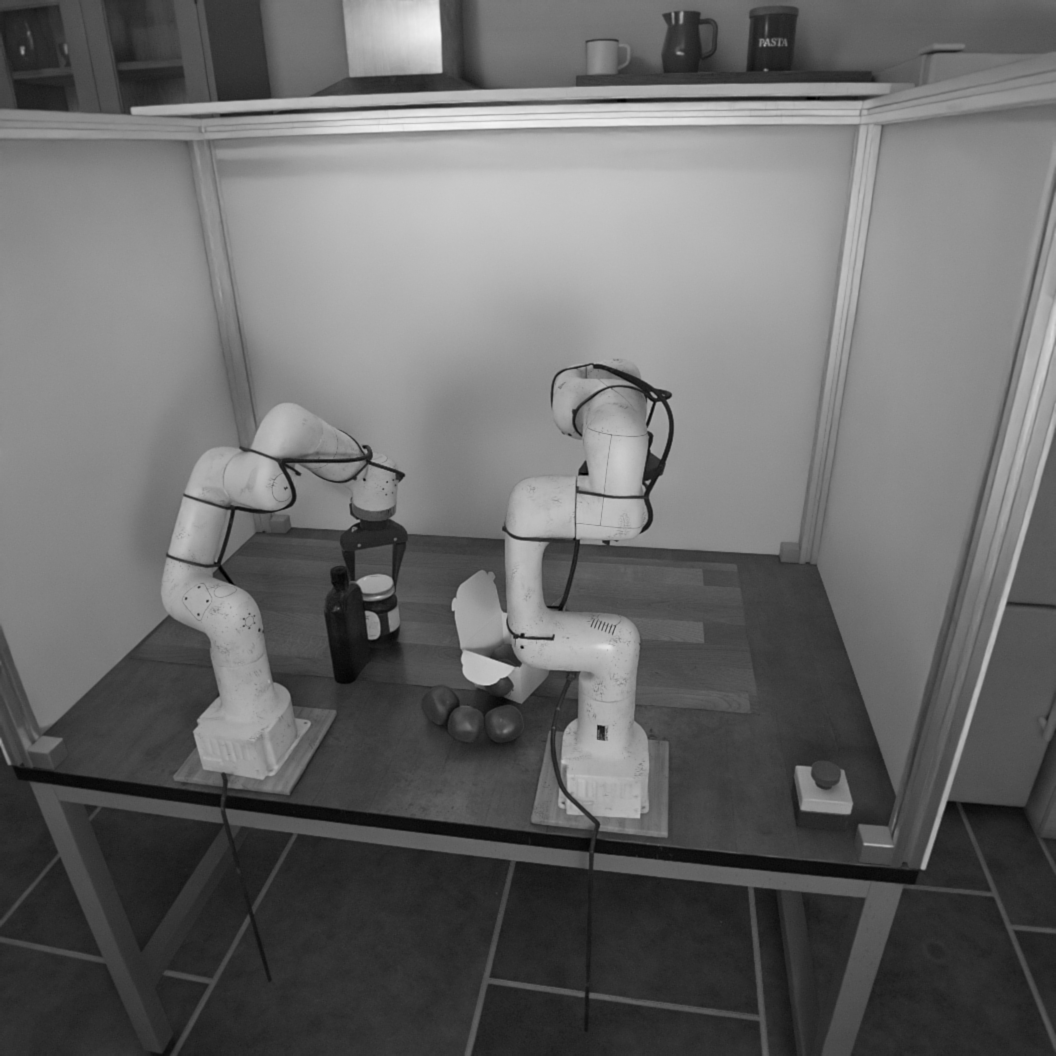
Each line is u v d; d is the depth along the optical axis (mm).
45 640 1286
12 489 1200
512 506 965
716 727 1286
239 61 2059
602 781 1075
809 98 2017
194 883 1719
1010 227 851
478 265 1649
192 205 1625
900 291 1249
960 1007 1647
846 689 1368
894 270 1286
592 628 1036
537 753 1238
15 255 1175
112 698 1376
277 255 1706
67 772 1207
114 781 1195
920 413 1129
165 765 1222
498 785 1176
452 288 1679
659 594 1673
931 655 1033
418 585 1725
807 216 1508
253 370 1835
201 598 1128
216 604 1115
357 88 1937
